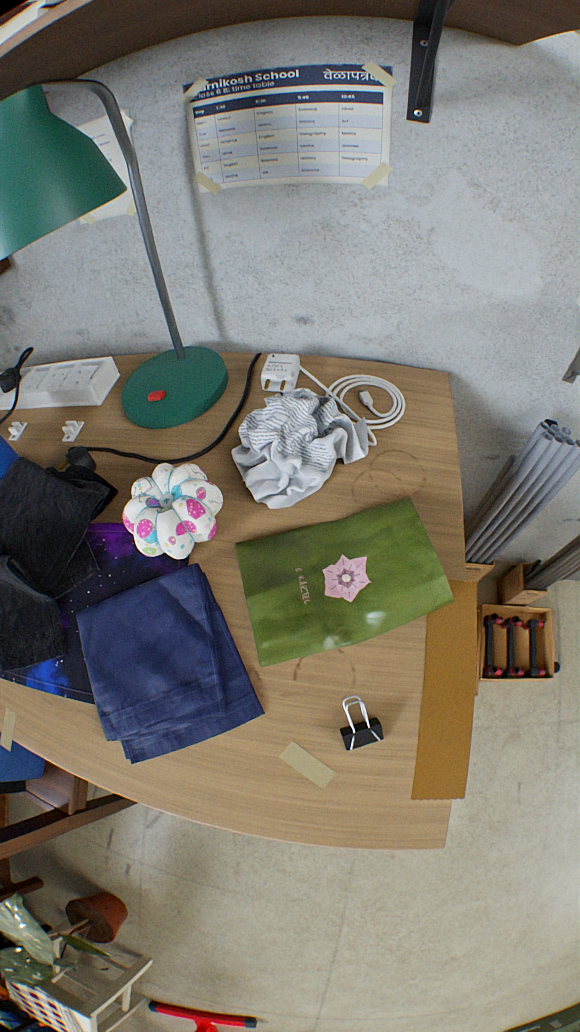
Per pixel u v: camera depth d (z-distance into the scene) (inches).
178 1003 13.45
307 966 20.13
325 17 3.75
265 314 17.76
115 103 5.30
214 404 17.11
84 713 10.43
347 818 9.25
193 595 12.34
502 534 25.67
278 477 14.67
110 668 10.93
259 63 5.91
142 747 9.94
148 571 13.05
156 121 7.91
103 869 24.97
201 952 20.23
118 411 17.21
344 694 11.26
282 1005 15.61
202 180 10.97
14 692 10.39
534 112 6.07
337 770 10.05
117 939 19.02
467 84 5.88
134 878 25.10
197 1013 12.38
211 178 10.92
